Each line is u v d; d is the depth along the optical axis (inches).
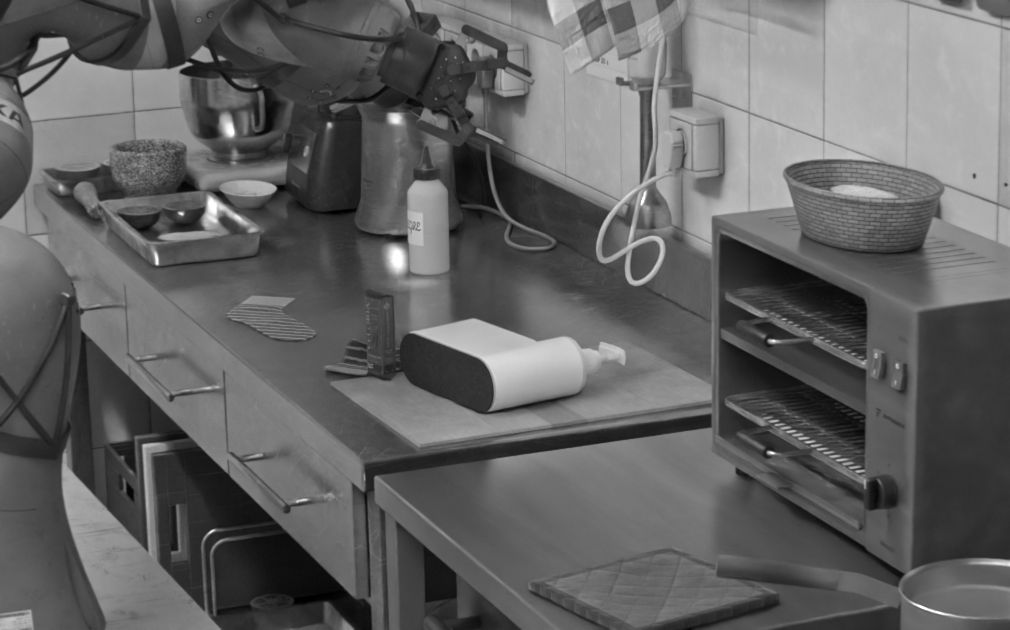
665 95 152.39
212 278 160.89
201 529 175.17
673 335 146.82
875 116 130.81
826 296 120.80
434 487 123.07
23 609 109.82
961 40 122.68
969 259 113.06
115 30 120.14
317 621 174.28
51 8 118.62
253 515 176.30
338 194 175.97
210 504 175.00
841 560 112.80
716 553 113.98
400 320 150.91
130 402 195.38
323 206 175.84
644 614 106.40
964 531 108.76
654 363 141.03
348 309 153.41
